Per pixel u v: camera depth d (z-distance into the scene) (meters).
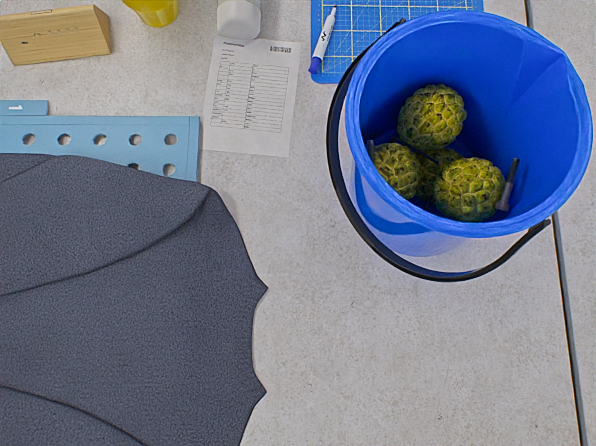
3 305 0.765
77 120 0.850
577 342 0.784
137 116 0.854
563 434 0.752
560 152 0.617
